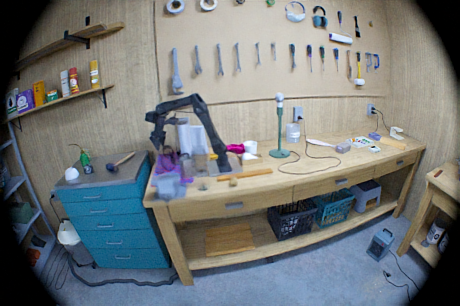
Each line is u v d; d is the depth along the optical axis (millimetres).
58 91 1225
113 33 1193
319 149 1476
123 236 1279
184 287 1369
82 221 1175
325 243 1686
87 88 1291
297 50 1485
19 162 1206
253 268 1540
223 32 1345
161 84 1398
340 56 1561
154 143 1265
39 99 1088
